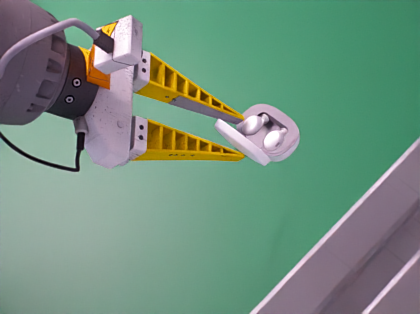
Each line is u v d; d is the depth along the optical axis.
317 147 1.201
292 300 0.292
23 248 1.138
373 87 1.242
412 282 0.294
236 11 1.303
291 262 1.127
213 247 1.137
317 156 1.194
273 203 1.164
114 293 1.110
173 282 1.116
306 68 1.257
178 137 0.835
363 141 1.204
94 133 0.774
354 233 0.302
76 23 0.692
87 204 1.165
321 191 1.171
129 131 0.785
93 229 1.149
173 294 1.109
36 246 1.139
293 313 0.290
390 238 0.307
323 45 1.275
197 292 1.110
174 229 1.148
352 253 0.299
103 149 0.774
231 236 1.143
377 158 1.192
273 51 1.271
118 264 1.127
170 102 0.854
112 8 1.307
